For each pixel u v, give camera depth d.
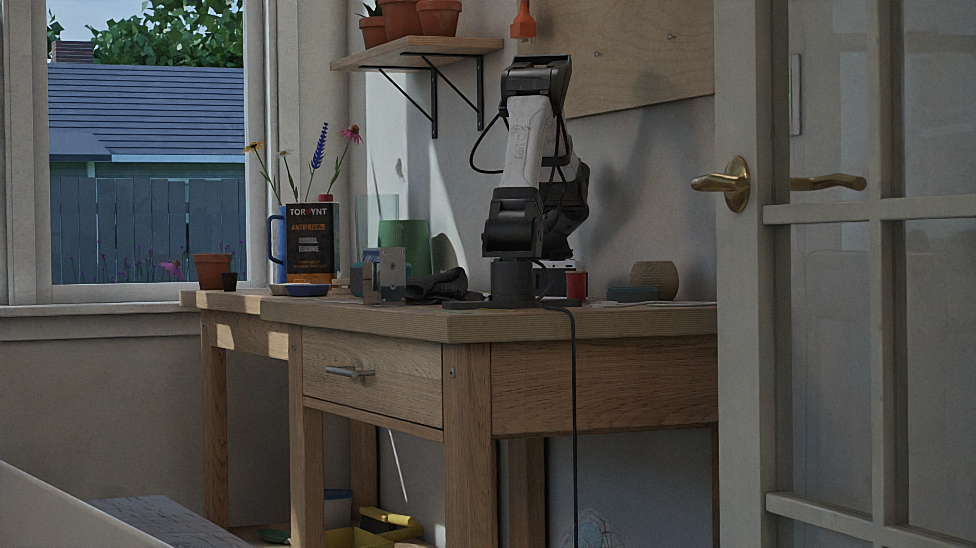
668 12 2.798
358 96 4.275
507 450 3.471
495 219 2.584
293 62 4.283
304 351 3.082
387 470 4.133
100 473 4.124
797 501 1.953
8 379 4.039
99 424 4.121
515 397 2.415
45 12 4.112
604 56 3.009
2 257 4.063
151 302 4.156
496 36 3.481
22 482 0.476
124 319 4.130
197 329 4.198
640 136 2.928
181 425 4.197
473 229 3.612
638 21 2.892
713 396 2.537
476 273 3.602
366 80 4.217
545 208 2.961
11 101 4.047
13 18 4.047
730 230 2.085
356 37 4.280
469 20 3.610
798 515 1.948
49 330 4.062
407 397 2.601
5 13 4.042
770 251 2.024
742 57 2.046
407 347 2.597
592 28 3.050
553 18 3.196
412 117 3.931
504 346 2.408
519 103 2.691
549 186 2.675
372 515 3.924
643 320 2.446
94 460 4.118
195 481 4.212
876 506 1.787
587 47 3.070
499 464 3.510
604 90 3.012
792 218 1.949
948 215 1.652
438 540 3.833
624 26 2.939
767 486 2.027
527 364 2.422
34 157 4.106
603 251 3.063
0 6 4.093
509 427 2.412
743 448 2.062
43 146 4.113
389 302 2.714
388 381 2.677
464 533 2.402
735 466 2.084
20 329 4.037
